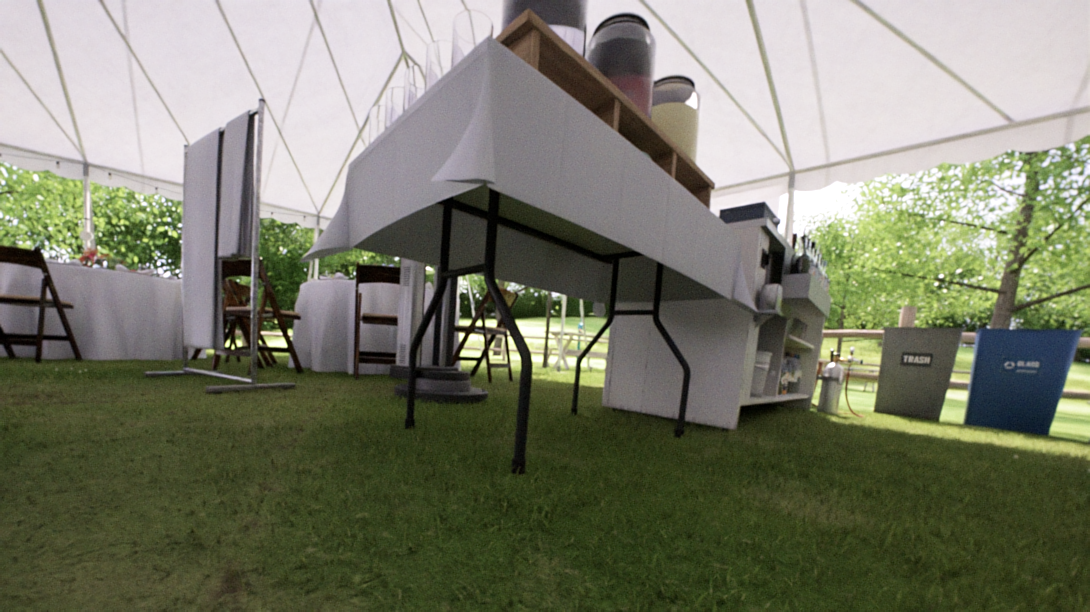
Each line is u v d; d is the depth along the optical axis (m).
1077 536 0.604
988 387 2.529
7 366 1.933
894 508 0.717
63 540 0.410
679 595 0.403
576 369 1.692
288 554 0.439
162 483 0.605
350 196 1.023
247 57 3.668
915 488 0.867
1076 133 2.331
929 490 0.855
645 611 0.380
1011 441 1.718
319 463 0.752
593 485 0.777
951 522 0.652
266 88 4.035
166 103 3.932
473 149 0.523
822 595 0.413
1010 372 2.437
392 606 0.366
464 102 0.607
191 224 1.953
